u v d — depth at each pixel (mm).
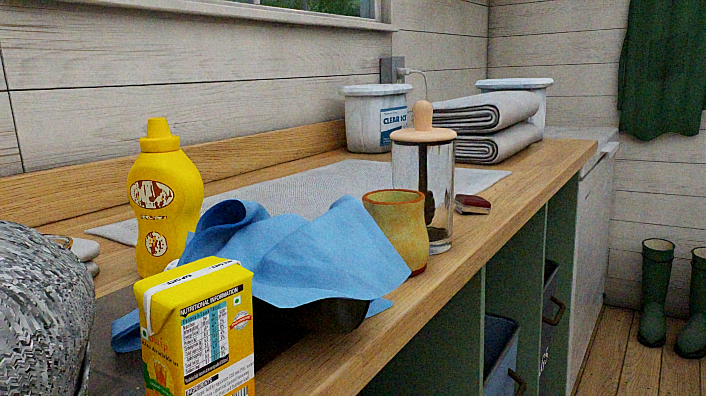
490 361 1273
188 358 289
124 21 924
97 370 406
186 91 1050
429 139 591
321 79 1432
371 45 1641
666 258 2233
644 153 2329
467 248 649
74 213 854
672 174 2292
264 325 466
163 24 991
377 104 1346
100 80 897
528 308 1244
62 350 240
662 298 2278
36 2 801
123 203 927
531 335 1255
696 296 2176
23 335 222
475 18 2396
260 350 425
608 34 2303
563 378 1673
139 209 561
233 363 316
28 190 792
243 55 1174
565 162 1179
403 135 603
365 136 1371
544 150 1348
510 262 1243
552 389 1699
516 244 1226
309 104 1397
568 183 1536
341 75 1535
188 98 1055
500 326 1243
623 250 2460
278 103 1289
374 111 1348
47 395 235
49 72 826
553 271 1496
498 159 1156
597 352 2139
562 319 1633
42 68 817
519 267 1234
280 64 1283
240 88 1175
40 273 244
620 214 2431
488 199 880
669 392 1879
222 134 1142
